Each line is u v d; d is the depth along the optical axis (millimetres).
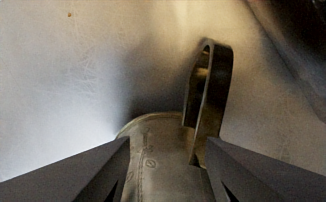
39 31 150
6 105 166
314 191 52
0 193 50
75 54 154
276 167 65
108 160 71
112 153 77
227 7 143
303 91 152
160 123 133
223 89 115
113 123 168
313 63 116
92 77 158
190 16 145
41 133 171
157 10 145
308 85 139
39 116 167
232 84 157
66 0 144
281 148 171
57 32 150
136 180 100
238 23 146
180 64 154
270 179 58
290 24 111
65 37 151
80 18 147
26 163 179
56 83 160
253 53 151
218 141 90
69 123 169
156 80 158
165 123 133
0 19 149
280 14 113
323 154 171
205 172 105
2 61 156
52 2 145
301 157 172
